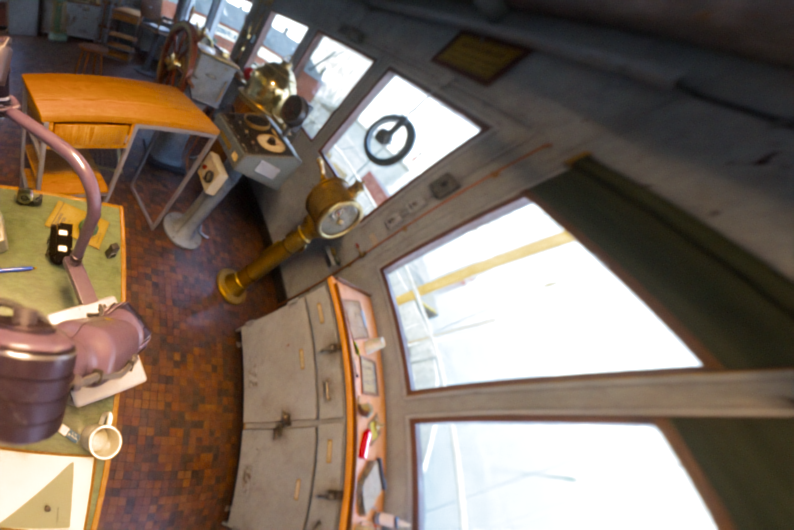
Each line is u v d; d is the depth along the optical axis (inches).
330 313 29.25
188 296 66.52
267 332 48.14
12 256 32.60
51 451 23.60
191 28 41.19
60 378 5.37
